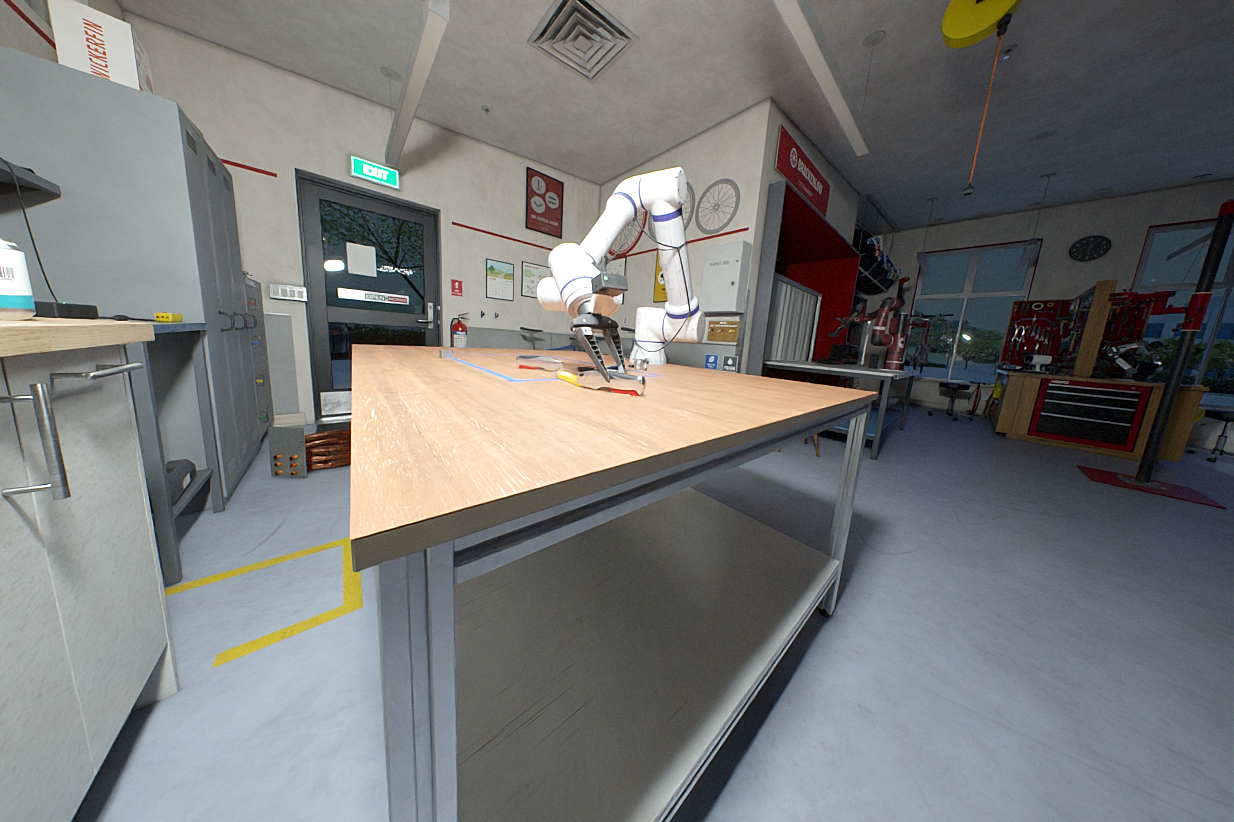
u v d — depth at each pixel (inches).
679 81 99.22
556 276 29.78
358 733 28.57
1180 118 115.40
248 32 83.24
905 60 90.74
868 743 30.39
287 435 71.77
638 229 155.16
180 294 53.50
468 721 22.66
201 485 52.63
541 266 159.21
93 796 23.88
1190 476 119.28
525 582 35.61
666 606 33.67
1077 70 93.91
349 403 123.19
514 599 33.25
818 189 142.64
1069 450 145.41
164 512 41.31
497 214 141.95
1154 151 137.44
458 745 21.32
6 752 15.88
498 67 94.20
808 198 136.87
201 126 87.33
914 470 105.59
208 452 56.73
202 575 44.45
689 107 111.21
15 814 16.10
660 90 103.13
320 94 101.11
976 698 35.14
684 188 44.96
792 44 85.76
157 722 28.39
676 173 42.25
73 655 19.90
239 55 89.74
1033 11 76.29
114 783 24.60
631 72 95.76
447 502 8.35
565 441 13.76
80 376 20.22
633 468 12.17
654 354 62.41
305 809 23.95
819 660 38.25
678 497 57.57
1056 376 147.67
